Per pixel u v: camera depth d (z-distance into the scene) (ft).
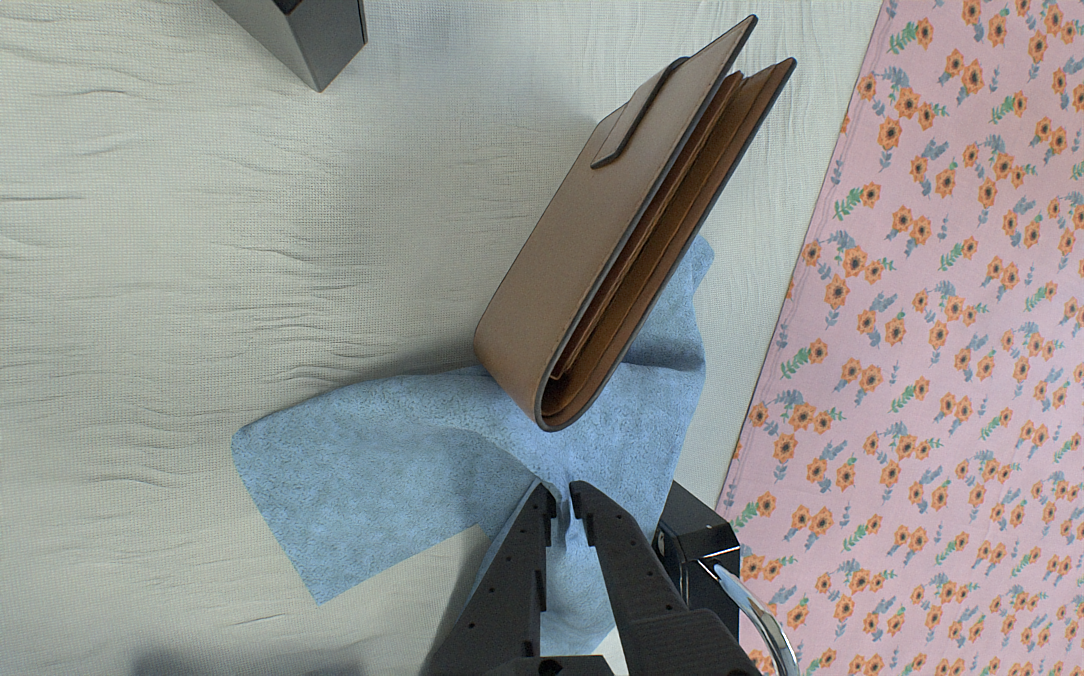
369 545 0.618
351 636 0.641
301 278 0.562
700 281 0.717
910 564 0.983
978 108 0.863
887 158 0.813
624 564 0.384
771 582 0.866
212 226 0.528
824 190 0.781
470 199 0.610
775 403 0.811
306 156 0.547
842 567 0.920
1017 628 1.141
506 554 0.405
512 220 0.631
